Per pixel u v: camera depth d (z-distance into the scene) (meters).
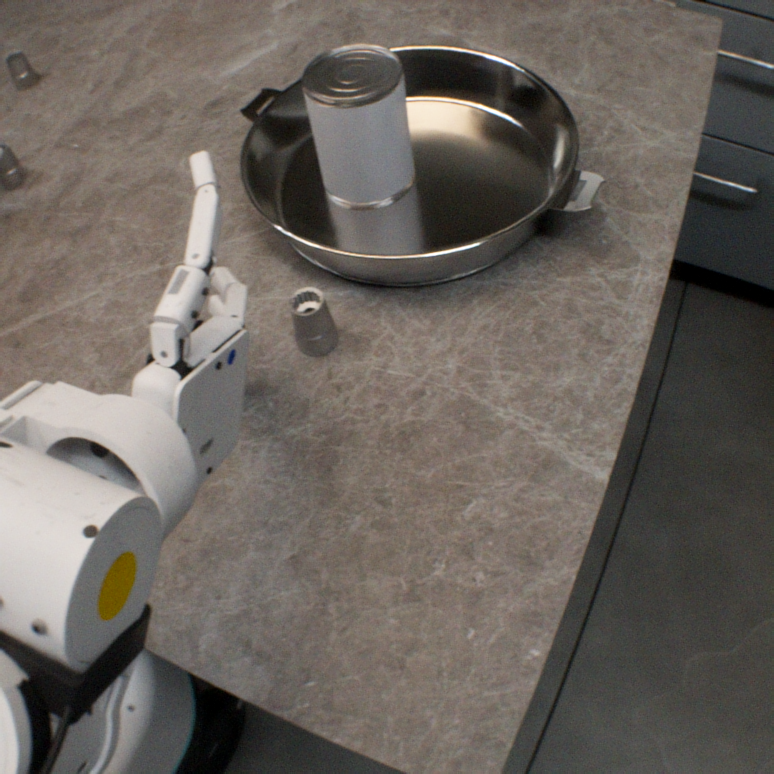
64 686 0.254
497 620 0.434
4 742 0.230
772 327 1.392
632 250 0.579
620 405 0.504
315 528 0.479
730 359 1.363
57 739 0.245
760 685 1.029
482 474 0.488
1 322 0.615
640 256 0.575
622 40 0.749
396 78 0.547
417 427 0.512
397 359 0.545
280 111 0.656
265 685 0.426
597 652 1.101
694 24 0.762
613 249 0.581
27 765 0.235
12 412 0.316
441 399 0.522
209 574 0.469
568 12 0.789
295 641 0.439
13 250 0.666
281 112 0.657
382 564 0.461
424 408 0.520
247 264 0.614
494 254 0.563
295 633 0.442
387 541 0.469
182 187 0.681
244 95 0.754
